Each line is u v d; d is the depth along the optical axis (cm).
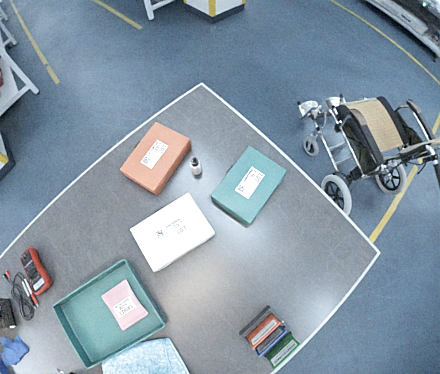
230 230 66.9
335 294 61.1
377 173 101.4
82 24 225.5
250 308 60.3
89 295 60.0
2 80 174.1
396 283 138.7
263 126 175.3
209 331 58.3
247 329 55.5
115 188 70.5
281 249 65.3
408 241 148.0
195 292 61.6
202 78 190.1
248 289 61.9
